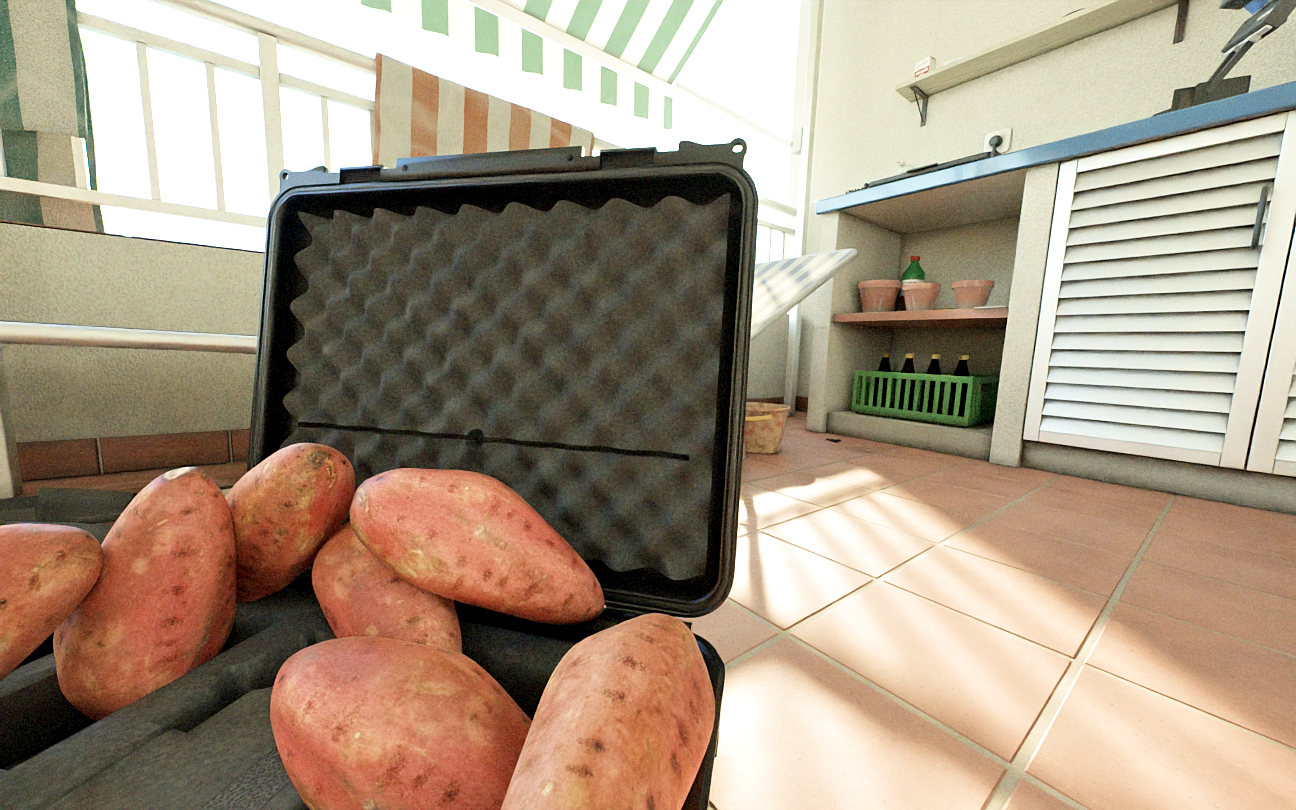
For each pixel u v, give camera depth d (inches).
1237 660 19.41
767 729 15.05
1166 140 42.82
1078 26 59.31
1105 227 46.64
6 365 35.59
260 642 14.41
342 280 19.76
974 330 73.15
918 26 76.97
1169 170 42.84
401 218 19.10
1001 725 15.56
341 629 12.79
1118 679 18.08
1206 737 15.33
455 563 12.33
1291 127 37.54
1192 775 13.89
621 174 16.03
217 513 12.80
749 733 14.87
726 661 18.30
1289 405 38.57
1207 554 30.29
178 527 11.99
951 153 74.27
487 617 16.04
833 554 28.40
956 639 20.22
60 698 12.94
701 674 10.34
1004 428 53.62
